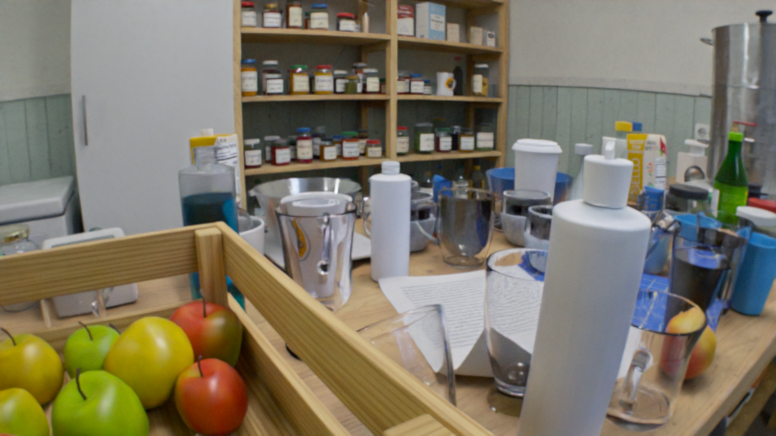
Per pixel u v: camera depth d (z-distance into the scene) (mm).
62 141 1747
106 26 1337
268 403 363
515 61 2463
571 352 269
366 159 2211
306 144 2045
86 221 1456
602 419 288
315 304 269
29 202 1243
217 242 418
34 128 1665
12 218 1217
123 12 1354
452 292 611
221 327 371
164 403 344
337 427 272
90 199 1449
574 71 2141
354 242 762
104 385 266
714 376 383
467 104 2788
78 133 1377
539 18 2258
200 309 391
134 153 1498
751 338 444
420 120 2677
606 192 252
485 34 2436
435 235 806
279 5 2110
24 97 1604
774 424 1344
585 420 279
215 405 301
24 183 1593
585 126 2144
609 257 246
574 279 259
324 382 263
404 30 2168
